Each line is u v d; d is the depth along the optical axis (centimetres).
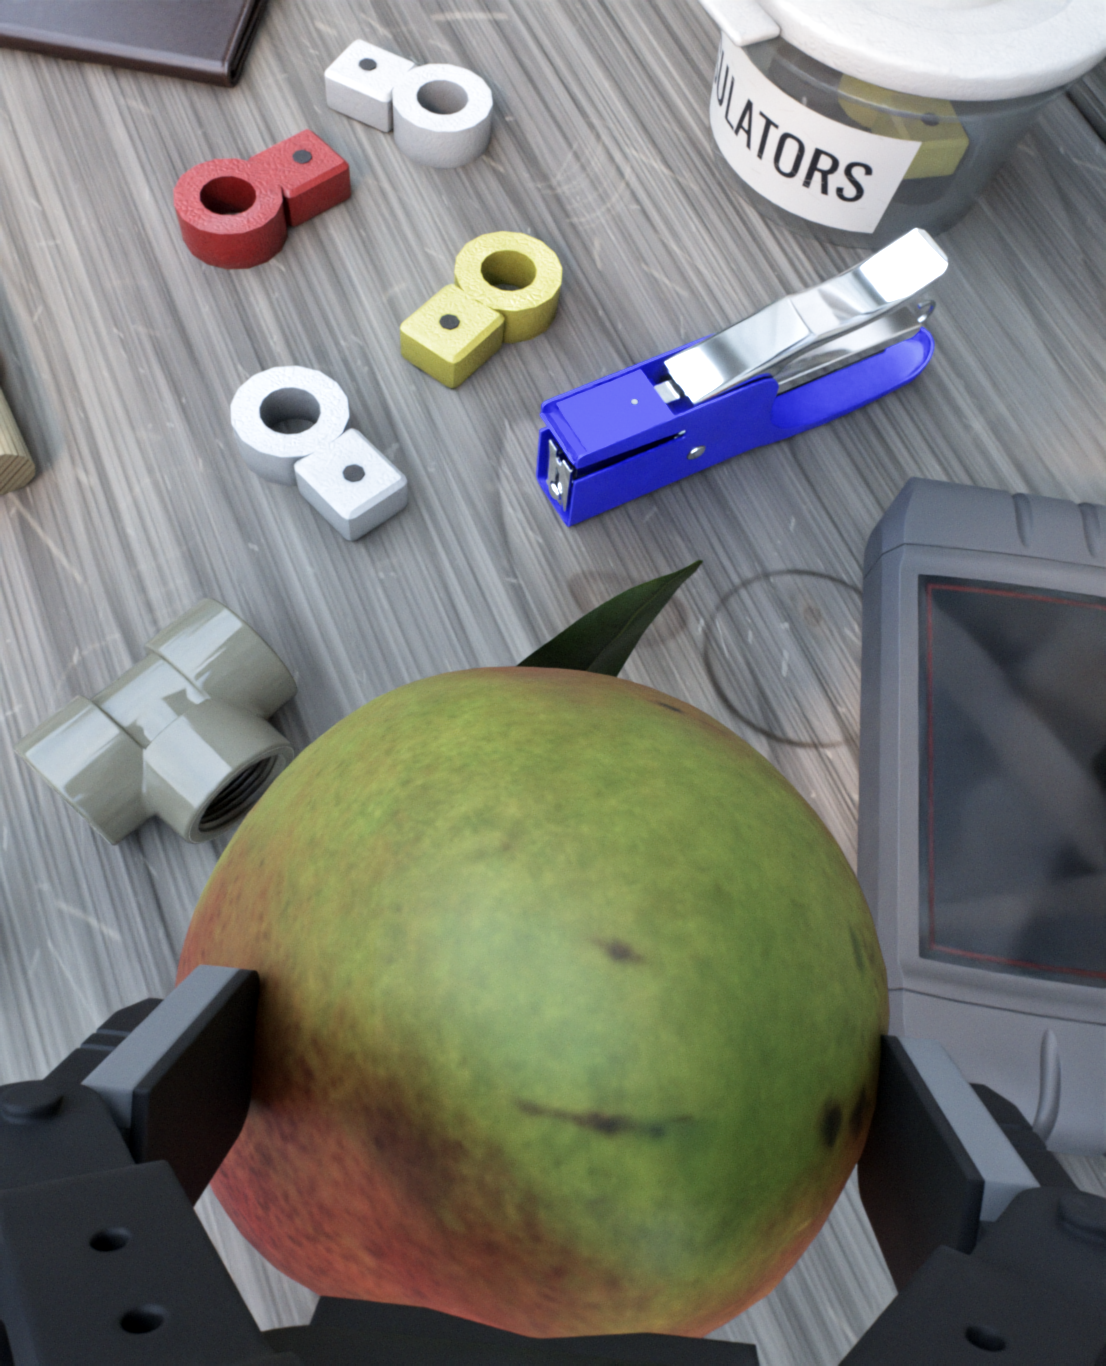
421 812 14.3
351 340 47.2
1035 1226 10.0
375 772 15.5
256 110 51.9
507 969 12.6
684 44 56.1
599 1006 12.2
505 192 51.2
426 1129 12.6
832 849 15.5
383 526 43.8
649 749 14.8
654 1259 11.8
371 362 46.8
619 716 15.6
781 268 50.8
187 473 44.0
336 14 54.9
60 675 40.3
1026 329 50.6
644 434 40.5
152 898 37.4
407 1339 8.1
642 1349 8.3
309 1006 14.0
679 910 12.7
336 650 41.6
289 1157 14.6
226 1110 14.0
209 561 42.6
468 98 50.6
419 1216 13.0
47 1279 7.5
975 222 53.0
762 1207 12.4
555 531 44.4
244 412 43.0
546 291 46.6
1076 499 47.1
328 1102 13.8
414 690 17.7
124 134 50.7
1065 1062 34.0
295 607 42.1
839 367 44.4
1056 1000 34.8
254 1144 15.3
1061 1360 7.6
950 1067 13.5
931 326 50.2
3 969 36.2
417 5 55.6
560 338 48.2
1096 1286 9.2
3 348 45.6
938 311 50.6
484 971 12.6
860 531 45.6
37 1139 10.0
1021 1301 8.1
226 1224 33.8
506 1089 12.2
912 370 47.9
